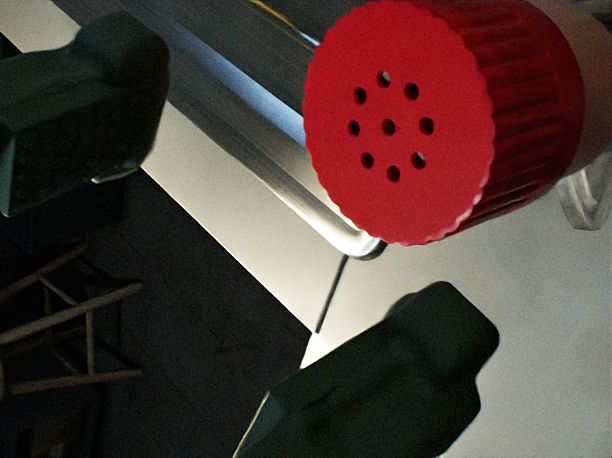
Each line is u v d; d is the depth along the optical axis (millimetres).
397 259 374
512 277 329
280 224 430
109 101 151
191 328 2156
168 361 2293
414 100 175
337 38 187
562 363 322
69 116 144
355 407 118
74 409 2626
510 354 340
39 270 2359
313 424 112
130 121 161
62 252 2627
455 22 166
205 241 2004
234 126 434
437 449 121
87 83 151
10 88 145
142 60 153
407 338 126
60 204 2091
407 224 185
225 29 430
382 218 191
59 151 149
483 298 343
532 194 190
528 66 171
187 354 2206
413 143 178
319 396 116
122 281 2375
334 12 370
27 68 150
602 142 209
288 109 408
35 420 2465
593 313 306
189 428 2301
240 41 423
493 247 333
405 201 184
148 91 157
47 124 140
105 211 2221
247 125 426
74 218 2150
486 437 361
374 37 179
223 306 2017
